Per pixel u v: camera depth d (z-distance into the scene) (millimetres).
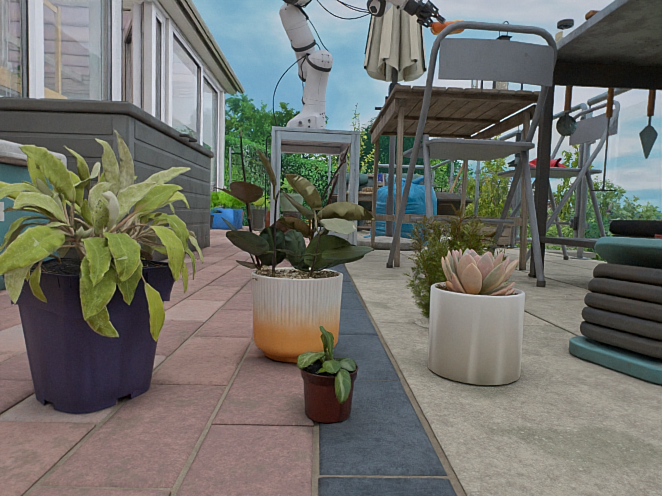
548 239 1538
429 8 1770
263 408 466
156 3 3880
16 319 801
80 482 335
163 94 4181
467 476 354
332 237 583
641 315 597
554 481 350
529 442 411
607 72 1585
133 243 434
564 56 1527
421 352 678
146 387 501
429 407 482
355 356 651
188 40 4758
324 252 583
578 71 1581
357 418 451
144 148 1601
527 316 960
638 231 1398
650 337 587
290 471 355
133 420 434
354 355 656
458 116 2182
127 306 457
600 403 504
